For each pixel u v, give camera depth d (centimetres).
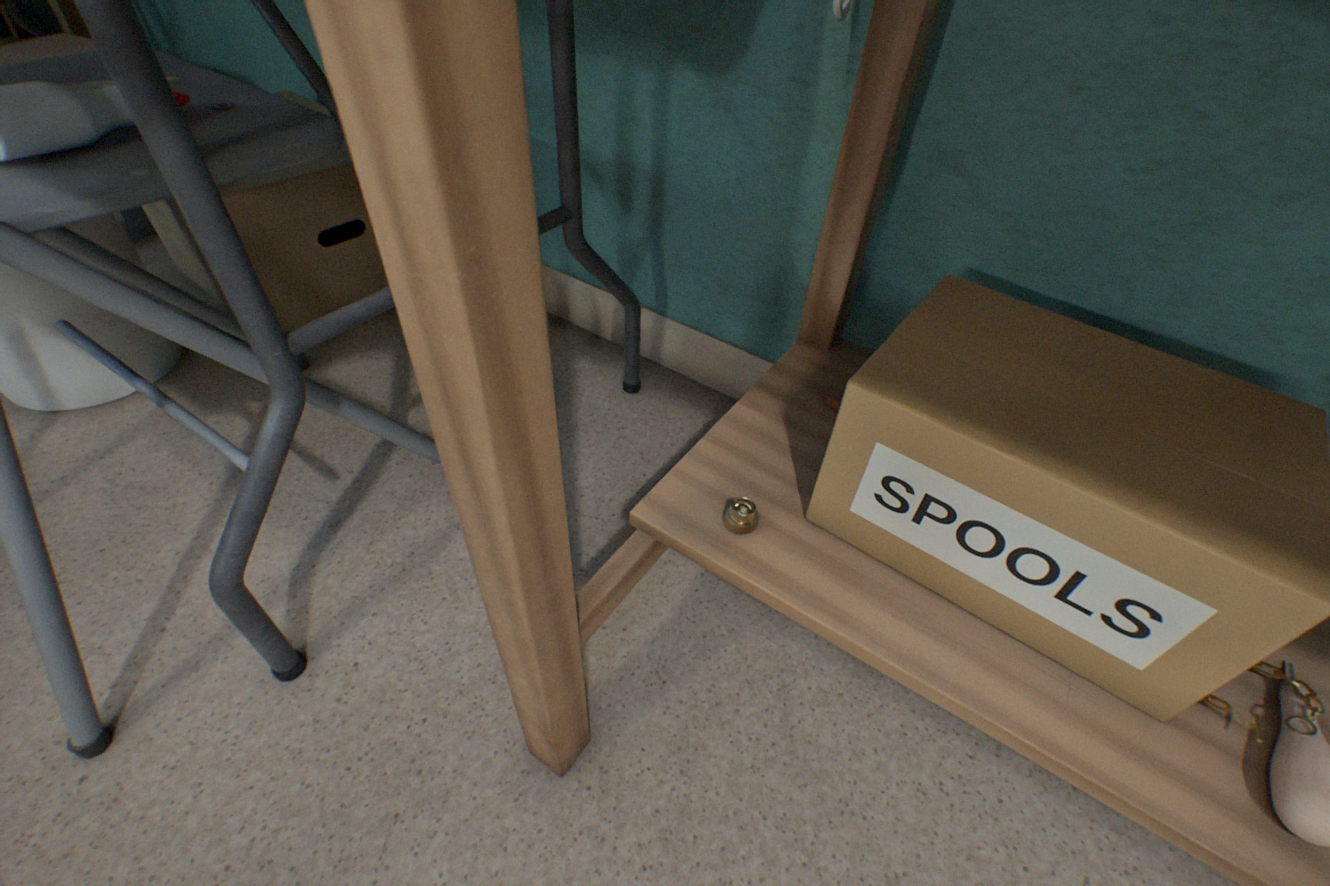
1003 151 62.7
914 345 49.1
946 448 43.2
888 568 53.0
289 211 92.4
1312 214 53.0
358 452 87.4
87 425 87.3
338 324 51.4
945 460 43.8
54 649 50.8
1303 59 48.4
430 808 56.5
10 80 55.6
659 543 57.0
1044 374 47.6
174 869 52.0
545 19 83.3
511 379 27.1
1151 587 39.6
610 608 53.6
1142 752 43.3
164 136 36.5
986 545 45.6
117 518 76.5
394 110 18.7
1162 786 41.7
